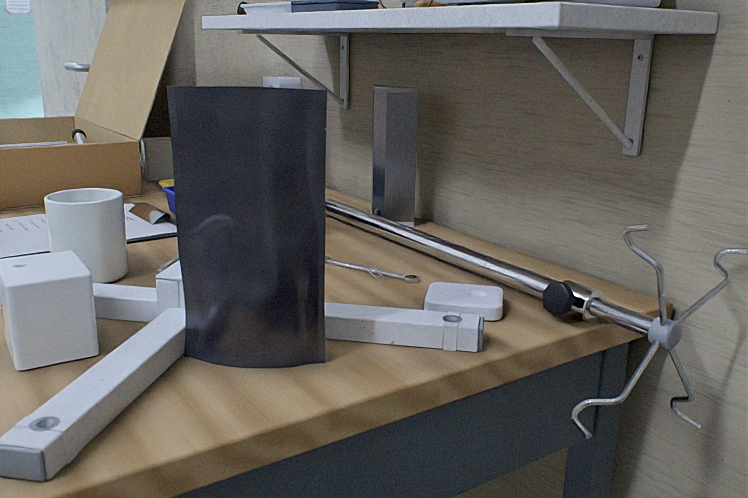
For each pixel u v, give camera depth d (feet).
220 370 1.968
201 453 1.590
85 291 1.972
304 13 2.965
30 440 1.465
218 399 1.810
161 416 1.723
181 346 2.044
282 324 1.953
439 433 2.189
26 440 1.465
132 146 3.981
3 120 4.898
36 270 1.989
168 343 1.960
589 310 2.337
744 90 2.272
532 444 2.473
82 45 6.379
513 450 2.420
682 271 2.543
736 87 2.292
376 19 2.561
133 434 1.643
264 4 3.490
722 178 2.373
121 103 4.397
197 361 2.019
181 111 1.857
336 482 1.996
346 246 3.177
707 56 2.356
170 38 3.991
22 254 2.917
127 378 1.752
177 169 1.899
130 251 3.038
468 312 2.356
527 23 1.989
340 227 3.498
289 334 1.966
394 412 1.899
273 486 1.873
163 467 1.544
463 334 2.103
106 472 1.498
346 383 1.908
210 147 1.866
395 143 3.413
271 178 1.869
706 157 2.409
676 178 2.511
